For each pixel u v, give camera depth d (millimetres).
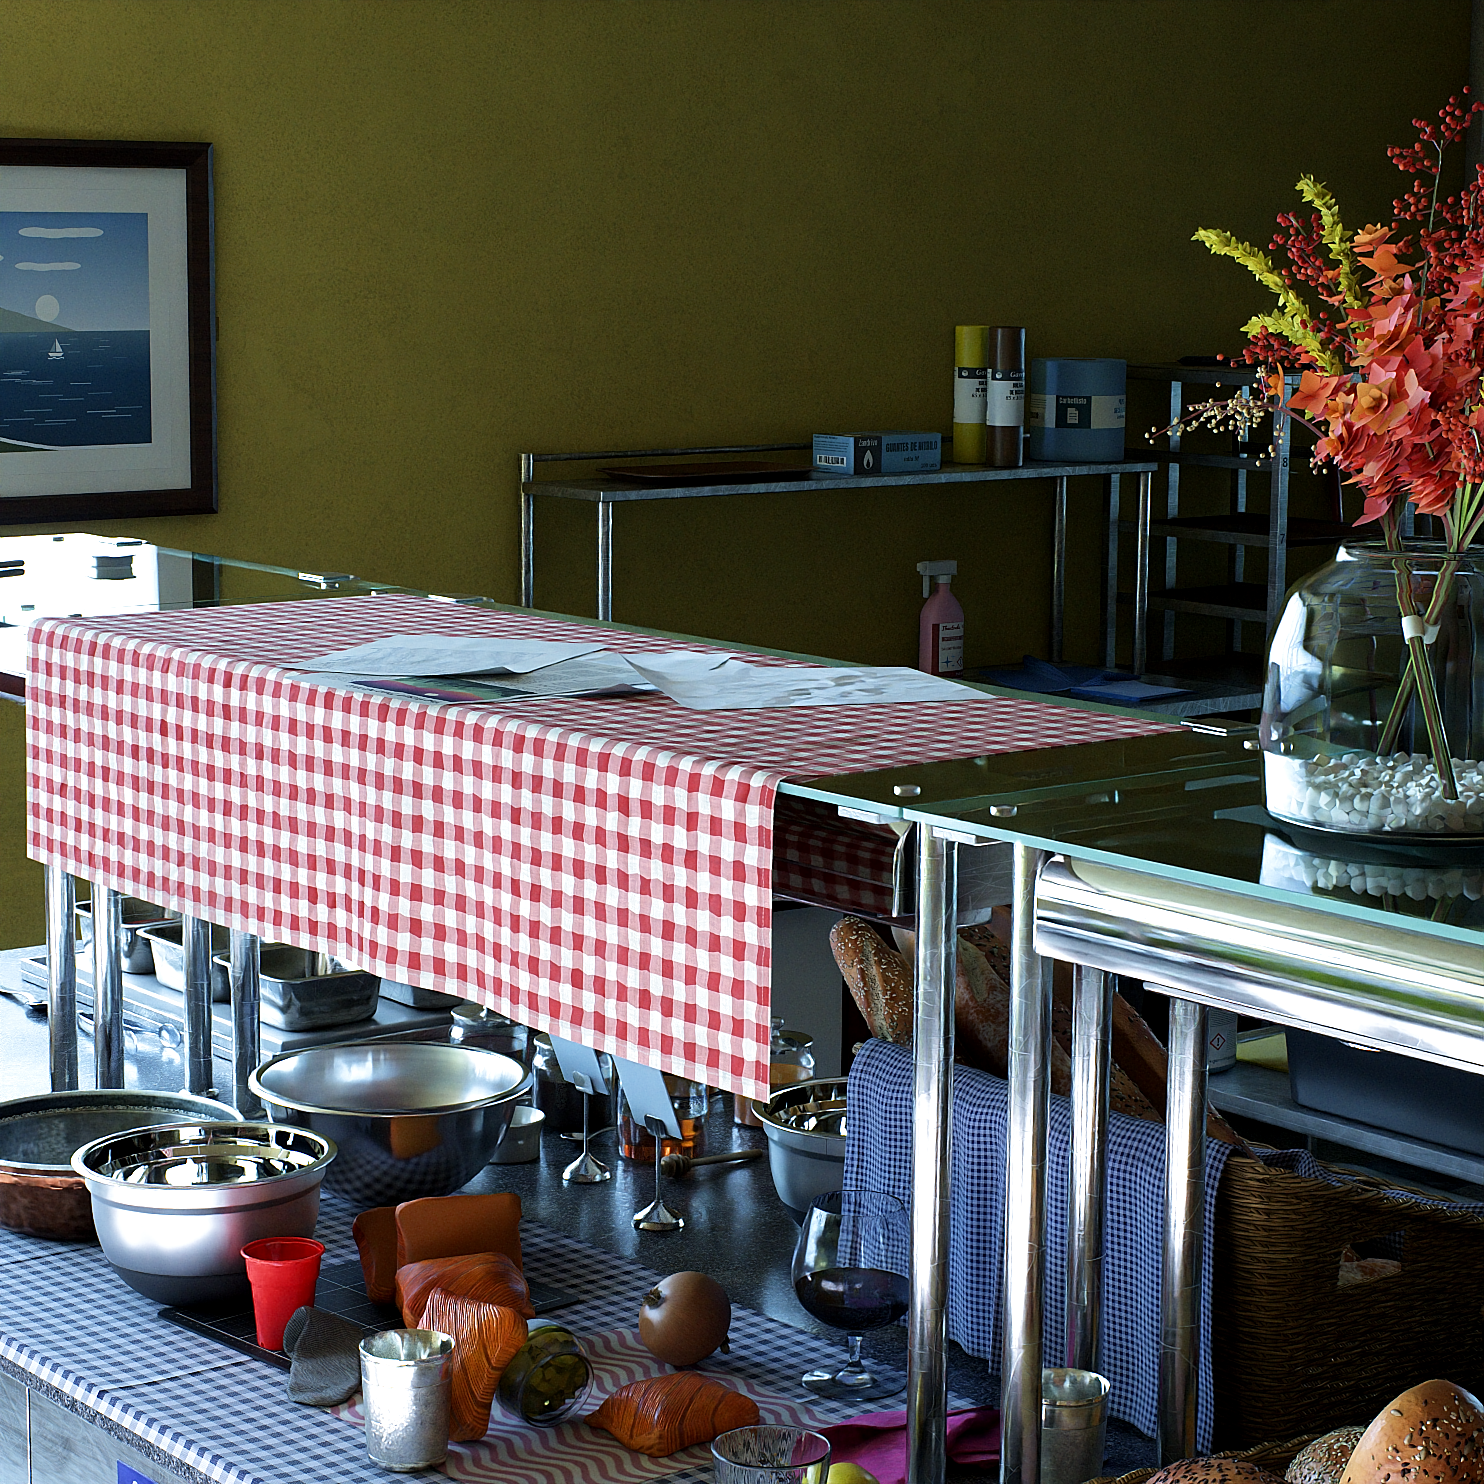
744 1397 2633
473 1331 2612
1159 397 7147
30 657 3311
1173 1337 2486
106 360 5582
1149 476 6755
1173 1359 2488
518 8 6011
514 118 6036
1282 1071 5051
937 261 6707
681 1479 2543
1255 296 7291
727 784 2467
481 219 6019
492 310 6059
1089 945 2278
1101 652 7047
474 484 6082
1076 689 6557
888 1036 2943
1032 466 6586
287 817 2955
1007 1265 2379
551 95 6079
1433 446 2172
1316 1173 3010
